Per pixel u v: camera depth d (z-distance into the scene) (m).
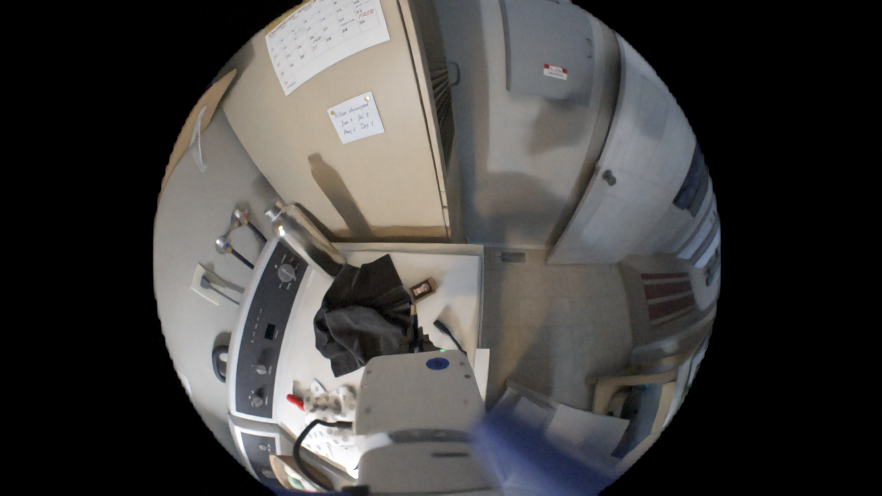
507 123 0.643
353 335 0.341
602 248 1.023
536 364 0.968
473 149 0.802
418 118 0.266
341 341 0.327
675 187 0.335
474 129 0.706
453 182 0.599
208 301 0.205
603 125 0.461
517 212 1.126
